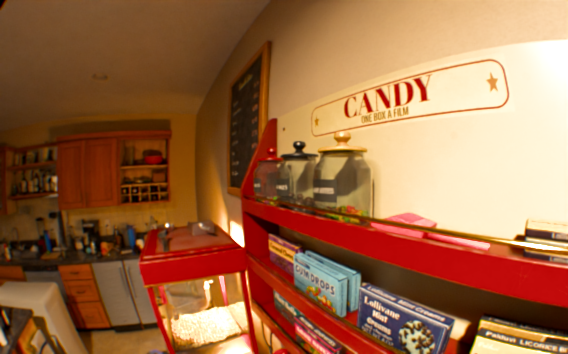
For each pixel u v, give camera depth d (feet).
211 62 4.206
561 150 0.511
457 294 0.909
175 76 4.507
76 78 2.698
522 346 0.428
